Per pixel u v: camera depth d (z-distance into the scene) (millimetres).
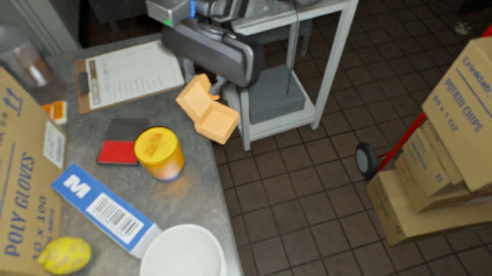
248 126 1562
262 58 520
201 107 605
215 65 532
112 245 688
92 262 670
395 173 1478
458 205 1374
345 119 1889
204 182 760
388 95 1974
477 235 1506
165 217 717
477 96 821
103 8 2105
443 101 952
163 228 704
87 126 862
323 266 1455
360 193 1637
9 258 538
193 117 582
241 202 1631
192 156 800
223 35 496
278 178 1697
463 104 873
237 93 1837
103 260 672
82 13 2370
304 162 1744
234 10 467
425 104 1040
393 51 2179
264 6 1076
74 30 2136
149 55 996
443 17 2355
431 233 1364
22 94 678
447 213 1369
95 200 613
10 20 1664
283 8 1066
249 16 1050
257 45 505
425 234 1356
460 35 2244
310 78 2080
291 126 1718
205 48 530
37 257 607
